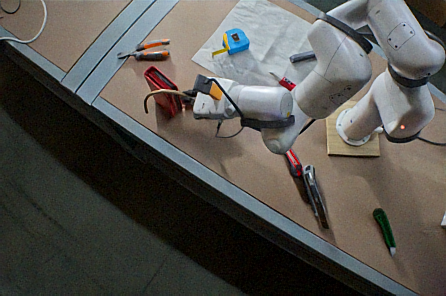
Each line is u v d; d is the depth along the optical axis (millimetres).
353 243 893
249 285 1667
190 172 952
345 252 886
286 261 1708
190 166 956
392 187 944
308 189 924
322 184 946
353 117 884
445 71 2110
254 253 1721
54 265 1657
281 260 1710
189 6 1127
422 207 924
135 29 1095
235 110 717
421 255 876
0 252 1654
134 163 1856
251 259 1711
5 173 1810
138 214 1771
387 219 897
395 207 925
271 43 1077
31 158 1846
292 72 1052
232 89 731
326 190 940
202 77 696
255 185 942
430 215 916
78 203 1776
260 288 1662
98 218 1755
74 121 1925
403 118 594
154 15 1114
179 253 1713
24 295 1583
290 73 1051
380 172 959
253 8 1128
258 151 972
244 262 1705
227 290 1656
